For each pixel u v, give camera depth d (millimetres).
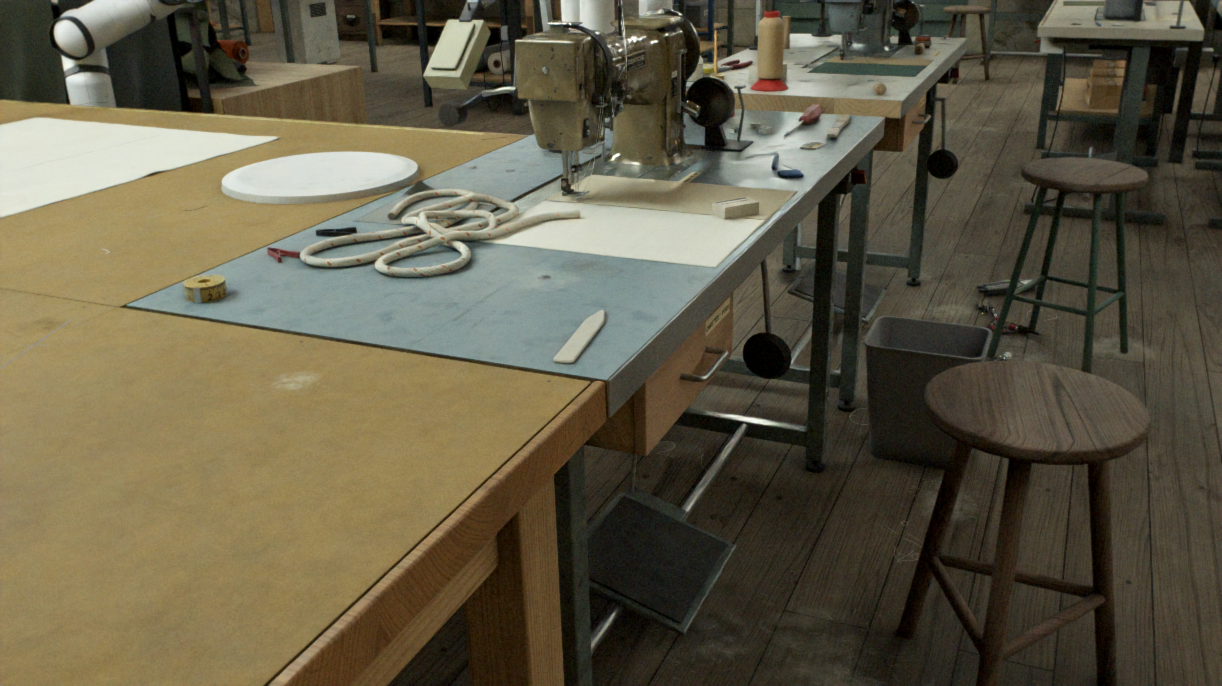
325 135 2250
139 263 1465
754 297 3695
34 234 1608
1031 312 3507
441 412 1017
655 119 1915
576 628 1281
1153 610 2052
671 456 2657
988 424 1567
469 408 1024
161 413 1028
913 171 5304
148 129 2347
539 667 1057
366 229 1594
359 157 1992
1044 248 4126
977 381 1706
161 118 2474
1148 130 6070
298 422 1004
